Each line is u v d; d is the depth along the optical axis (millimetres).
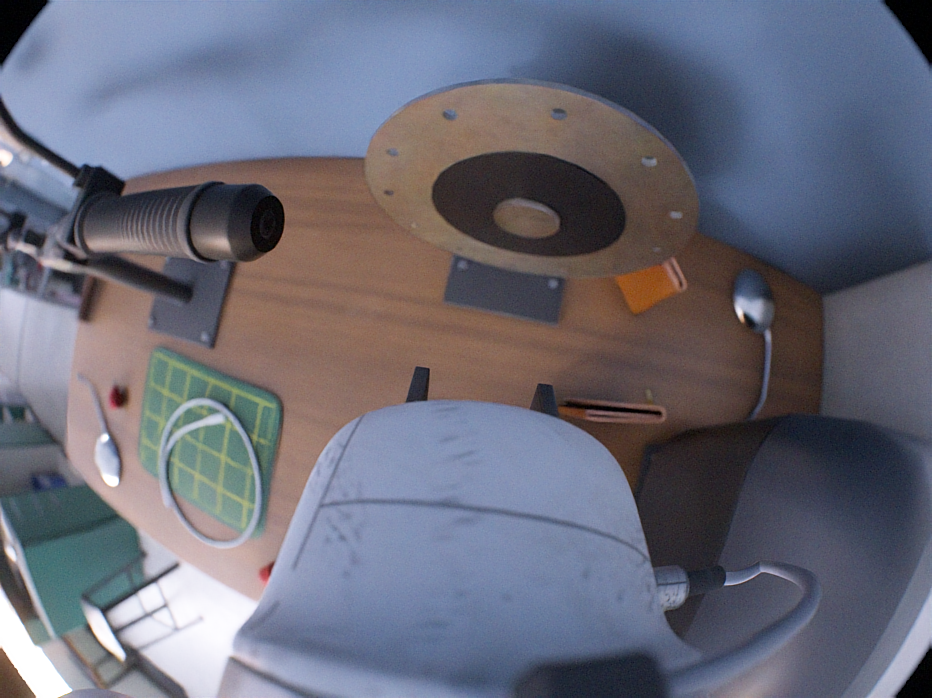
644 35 164
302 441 396
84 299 393
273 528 384
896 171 99
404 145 191
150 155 387
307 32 204
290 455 394
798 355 397
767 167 238
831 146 152
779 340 400
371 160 212
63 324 1268
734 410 391
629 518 54
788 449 131
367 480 51
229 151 415
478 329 406
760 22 92
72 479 1072
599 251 284
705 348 400
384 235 420
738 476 159
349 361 405
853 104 89
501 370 401
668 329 404
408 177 230
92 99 178
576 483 53
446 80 274
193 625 1078
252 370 405
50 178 335
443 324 408
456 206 260
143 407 399
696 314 405
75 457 392
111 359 412
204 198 94
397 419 63
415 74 269
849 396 325
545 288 404
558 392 398
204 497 385
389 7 182
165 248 102
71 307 1077
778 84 137
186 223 93
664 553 215
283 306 413
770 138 200
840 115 113
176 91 246
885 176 119
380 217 423
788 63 109
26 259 858
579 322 406
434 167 212
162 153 390
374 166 219
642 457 388
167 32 141
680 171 151
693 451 235
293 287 415
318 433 397
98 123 240
